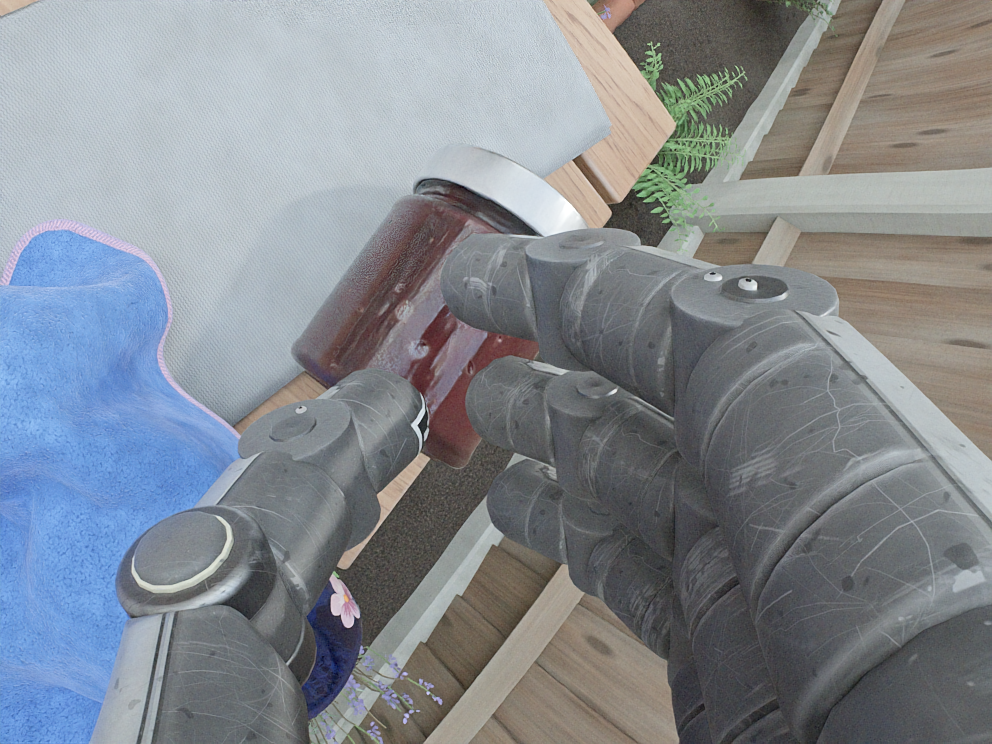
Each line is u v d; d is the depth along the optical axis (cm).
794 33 139.2
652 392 8.7
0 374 11.3
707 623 7.2
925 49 101.3
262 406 23.1
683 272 8.6
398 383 14.3
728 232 110.9
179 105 19.5
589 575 13.0
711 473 6.0
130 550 8.9
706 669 6.9
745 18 127.3
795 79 129.7
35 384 12.0
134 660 6.6
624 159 30.8
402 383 14.4
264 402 23.2
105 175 18.5
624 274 9.3
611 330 9.1
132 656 6.7
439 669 88.0
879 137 96.5
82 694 14.4
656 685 64.2
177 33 18.8
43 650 12.9
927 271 73.1
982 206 65.4
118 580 8.2
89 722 15.4
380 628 99.2
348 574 94.3
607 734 63.4
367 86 23.2
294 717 7.1
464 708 76.3
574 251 10.7
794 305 7.0
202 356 21.5
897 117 96.2
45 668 13.0
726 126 126.8
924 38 104.3
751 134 122.7
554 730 68.8
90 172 18.2
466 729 75.2
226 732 5.9
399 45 23.5
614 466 10.7
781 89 127.0
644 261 9.3
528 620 80.1
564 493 14.4
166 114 19.3
